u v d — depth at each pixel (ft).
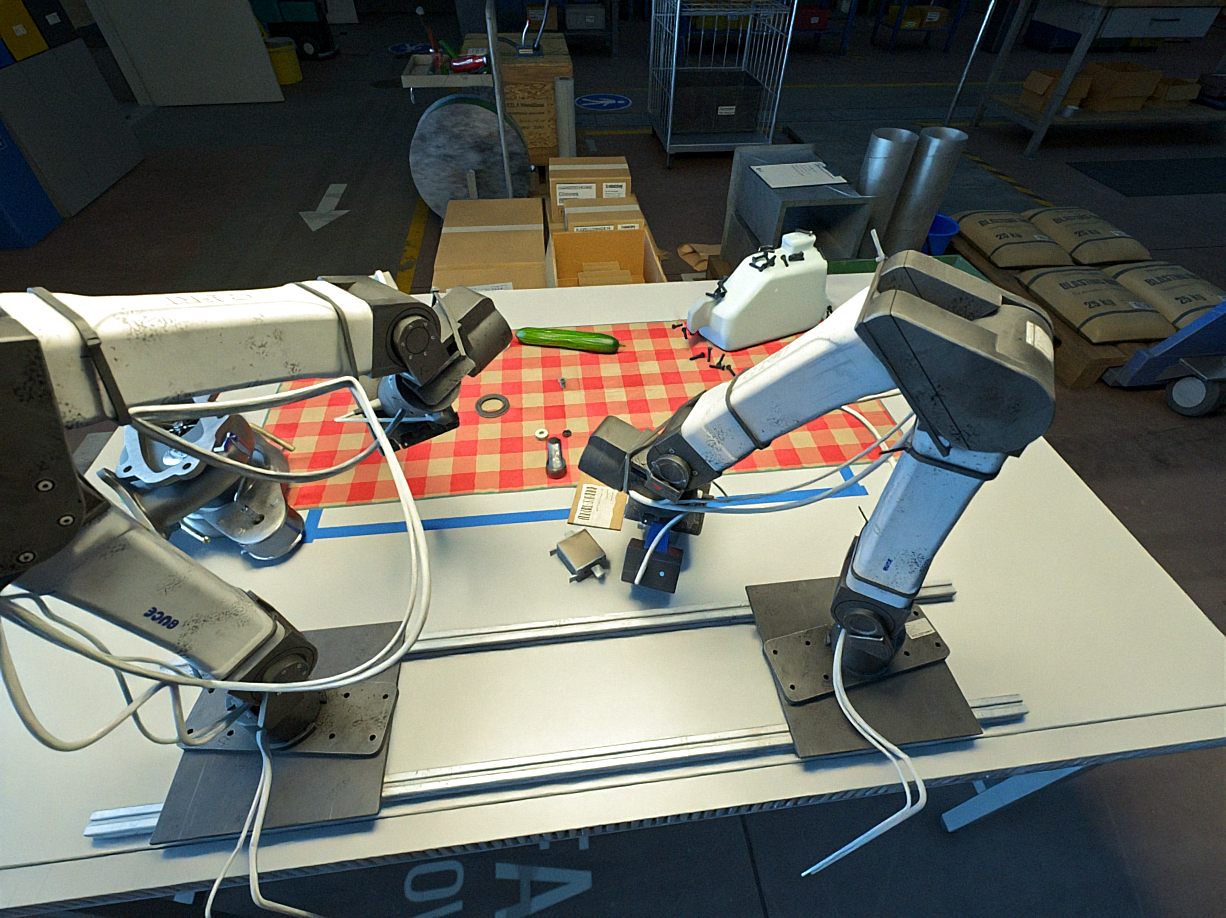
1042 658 2.164
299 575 2.361
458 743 1.921
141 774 1.840
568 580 2.366
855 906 3.631
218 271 9.060
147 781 1.827
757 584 2.271
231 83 14.896
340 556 2.429
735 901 3.639
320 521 2.556
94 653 1.122
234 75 14.794
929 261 1.230
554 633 2.130
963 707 1.946
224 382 1.151
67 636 1.072
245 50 14.492
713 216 10.806
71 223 10.152
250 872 1.570
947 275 1.207
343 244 9.767
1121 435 6.745
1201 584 5.335
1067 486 2.778
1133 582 2.405
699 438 1.580
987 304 1.179
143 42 13.974
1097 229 8.760
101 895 1.640
